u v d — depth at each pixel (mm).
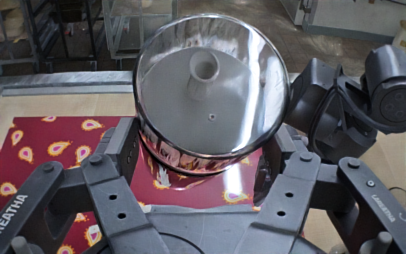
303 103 308
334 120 310
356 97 316
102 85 843
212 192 631
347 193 110
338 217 112
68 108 778
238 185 645
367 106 292
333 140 329
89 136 714
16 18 2101
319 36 2875
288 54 2599
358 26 2828
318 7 2689
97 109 780
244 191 635
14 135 701
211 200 618
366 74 303
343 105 296
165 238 83
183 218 90
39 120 740
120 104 796
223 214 92
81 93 817
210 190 634
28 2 1795
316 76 297
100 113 771
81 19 2080
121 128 143
